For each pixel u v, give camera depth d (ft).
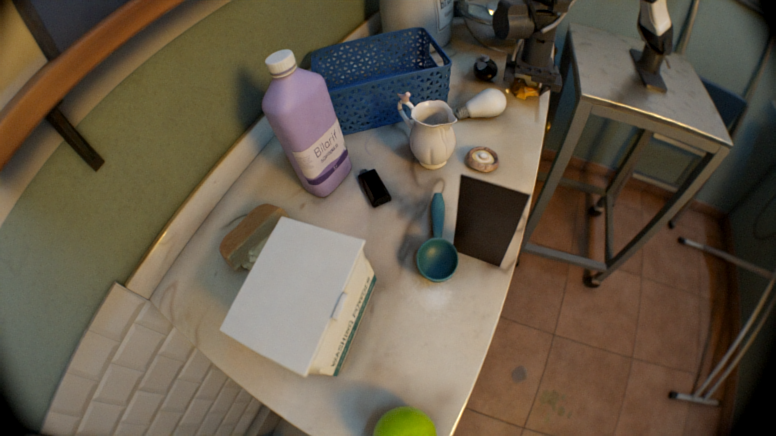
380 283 1.396
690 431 2.102
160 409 1.646
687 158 3.544
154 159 1.399
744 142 2.615
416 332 1.237
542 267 4.156
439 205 1.513
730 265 3.178
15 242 0.745
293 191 1.812
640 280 3.666
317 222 1.653
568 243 4.290
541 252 3.622
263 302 0.986
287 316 0.946
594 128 4.281
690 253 3.643
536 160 1.677
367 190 1.684
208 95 1.597
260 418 2.908
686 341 2.902
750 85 2.064
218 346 1.297
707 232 3.738
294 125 1.305
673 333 3.048
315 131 1.420
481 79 2.167
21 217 0.768
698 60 2.461
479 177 1.667
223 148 1.827
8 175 0.684
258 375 1.199
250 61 1.787
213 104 1.651
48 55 0.586
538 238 4.439
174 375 1.763
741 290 2.710
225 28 1.524
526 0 1.380
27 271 0.809
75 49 0.448
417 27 2.106
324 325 0.914
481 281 1.324
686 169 3.683
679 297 3.315
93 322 1.157
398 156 1.850
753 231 2.738
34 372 0.793
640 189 4.553
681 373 2.668
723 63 2.211
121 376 1.335
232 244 1.416
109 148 1.141
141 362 1.484
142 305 1.466
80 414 1.017
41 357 0.851
